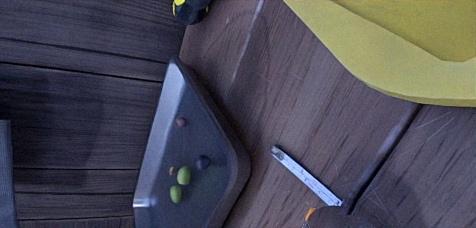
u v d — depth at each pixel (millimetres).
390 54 65
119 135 389
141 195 390
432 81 55
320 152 127
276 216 149
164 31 338
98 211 448
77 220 438
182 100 308
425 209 83
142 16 318
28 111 319
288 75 153
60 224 428
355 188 109
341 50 78
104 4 294
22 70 293
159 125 329
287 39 157
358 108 111
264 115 169
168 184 322
